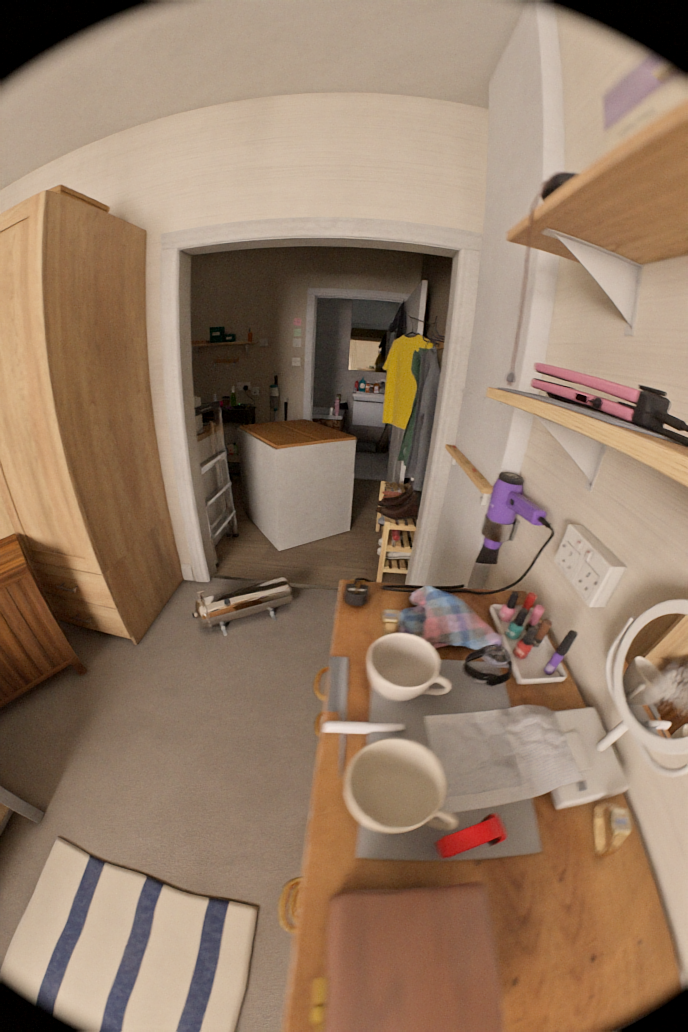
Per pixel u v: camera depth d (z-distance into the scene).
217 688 1.321
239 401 3.339
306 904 0.215
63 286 0.719
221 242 1.059
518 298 0.685
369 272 2.630
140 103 0.552
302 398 3.304
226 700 1.274
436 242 1.029
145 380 1.339
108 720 1.071
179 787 0.905
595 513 0.515
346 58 0.476
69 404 0.911
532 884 0.219
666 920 0.129
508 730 0.411
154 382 1.381
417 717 0.437
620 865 0.209
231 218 1.002
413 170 0.873
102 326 0.969
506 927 0.180
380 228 1.013
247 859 0.727
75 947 0.314
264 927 0.539
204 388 3.271
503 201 0.670
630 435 0.212
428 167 0.860
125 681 1.260
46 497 1.035
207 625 1.553
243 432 2.390
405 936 0.146
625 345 0.406
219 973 0.385
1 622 0.865
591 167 0.172
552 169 0.429
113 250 0.870
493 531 0.828
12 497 1.045
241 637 1.608
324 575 2.133
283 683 1.389
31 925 0.306
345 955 0.132
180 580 1.925
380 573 2.064
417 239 1.029
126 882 0.559
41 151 0.592
